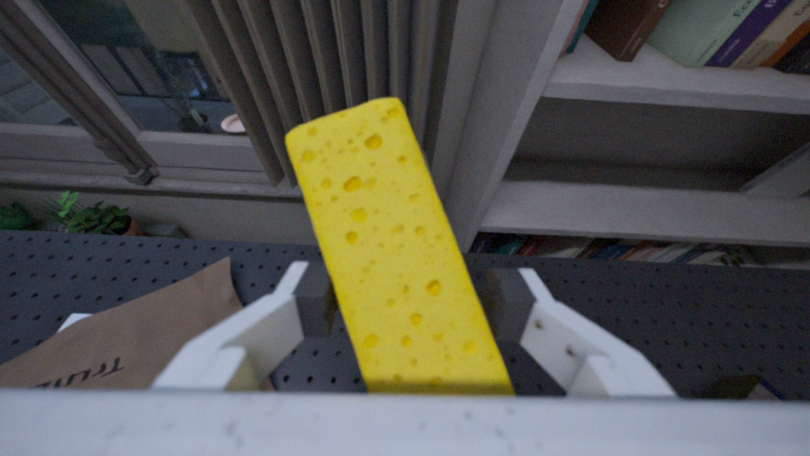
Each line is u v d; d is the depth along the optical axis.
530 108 0.316
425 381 0.071
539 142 0.613
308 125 0.080
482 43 0.480
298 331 0.078
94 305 0.312
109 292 0.323
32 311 0.304
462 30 0.464
